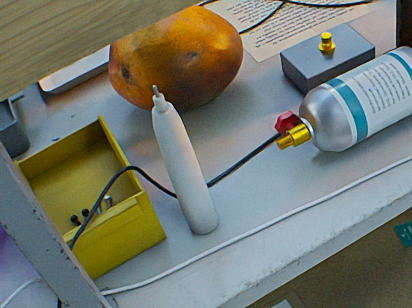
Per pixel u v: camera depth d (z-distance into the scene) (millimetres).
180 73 594
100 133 633
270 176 613
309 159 626
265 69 712
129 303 528
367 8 780
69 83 689
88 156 624
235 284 540
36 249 361
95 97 694
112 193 593
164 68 587
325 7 783
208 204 548
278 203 593
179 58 589
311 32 751
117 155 604
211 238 570
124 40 589
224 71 627
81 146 627
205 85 617
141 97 608
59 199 590
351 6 783
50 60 288
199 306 526
